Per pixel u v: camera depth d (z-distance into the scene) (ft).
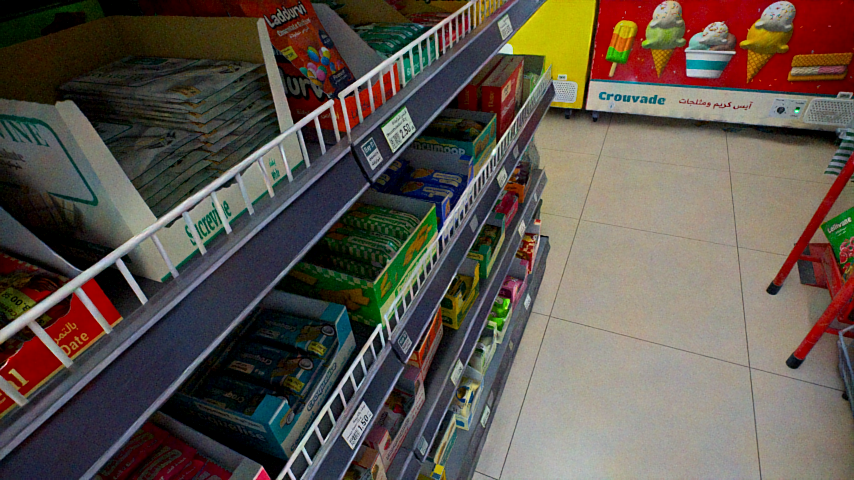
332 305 1.890
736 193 6.820
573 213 6.768
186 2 1.531
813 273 5.430
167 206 1.015
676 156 7.770
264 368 1.804
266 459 1.672
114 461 1.545
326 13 1.696
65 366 0.838
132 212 0.906
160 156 0.982
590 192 7.152
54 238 1.080
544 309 5.371
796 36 6.861
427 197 2.681
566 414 4.338
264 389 1.729
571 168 7.748
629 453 4.009
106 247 1.000
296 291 2.242
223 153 1.140
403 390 2.859
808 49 6.894
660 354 4.765
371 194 2.501
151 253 0.961
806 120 7.423
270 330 1.957
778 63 7.145
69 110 0.770
